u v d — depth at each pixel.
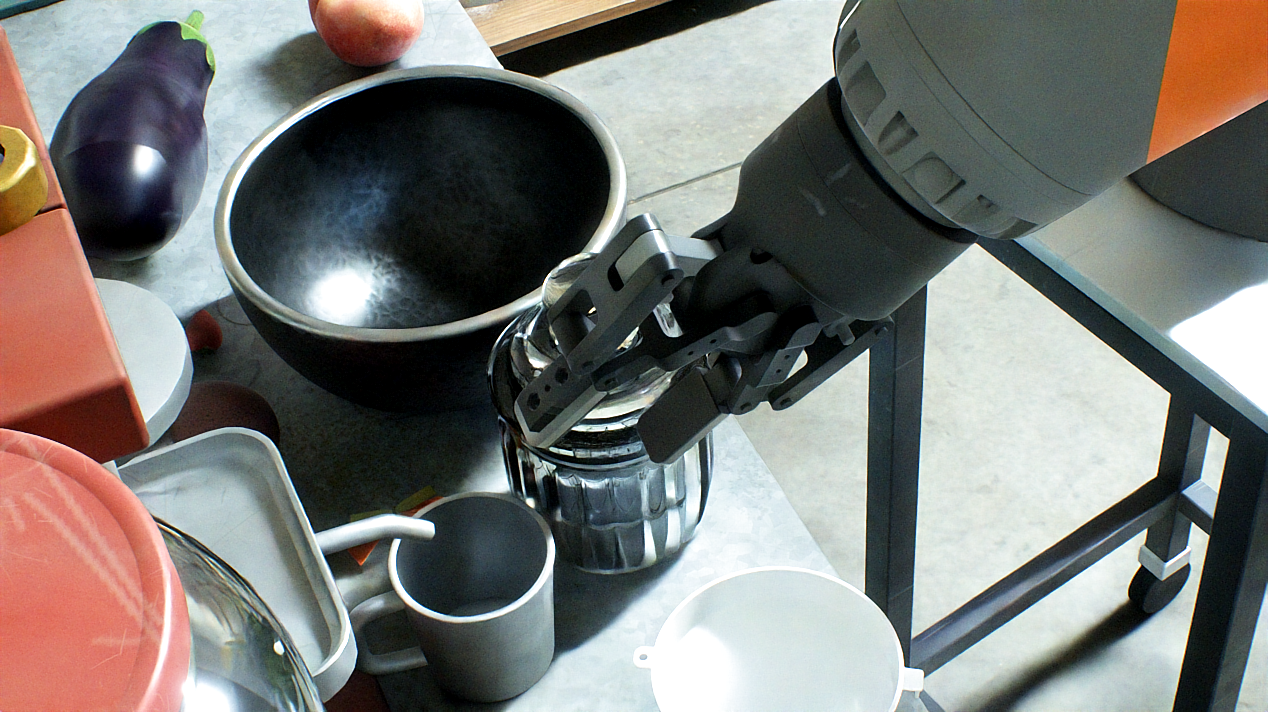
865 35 0.655
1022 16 0.610
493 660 1.078
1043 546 2.224
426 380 1.162
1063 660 2.116
